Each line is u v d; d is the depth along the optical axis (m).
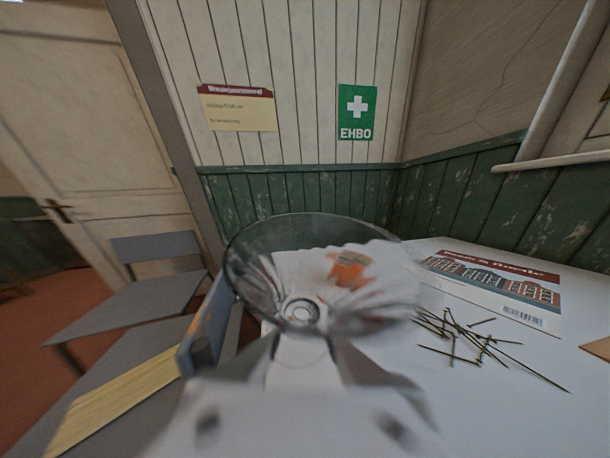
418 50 0.645
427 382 0.162
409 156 0.773
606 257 0.339
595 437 0.122
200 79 0.552
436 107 0.619
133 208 0.874
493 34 0.444
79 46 0.620
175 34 0.497
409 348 0.197
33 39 0.592
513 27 0.409
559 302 0.257
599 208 0.338
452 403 0.145
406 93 0.705
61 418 0.304
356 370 0.069
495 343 0.196
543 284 0.304
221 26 0.510
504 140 0.448
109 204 0.844
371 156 0.786
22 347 0.834
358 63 0.622
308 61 0.590
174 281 0.805
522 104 0.415
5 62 0.598
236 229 0.798
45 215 1.770
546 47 0.368
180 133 0.599
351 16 0.563
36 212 1.708
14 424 0.535
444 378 0.164
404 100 0.711
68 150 0.731
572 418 0.132
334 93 0.647
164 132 0.588
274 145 0.680
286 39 0.553
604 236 0.337
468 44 0.499
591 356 0.178
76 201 0.810
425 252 0.492
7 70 0.606
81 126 0.708
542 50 0.374
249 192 0.738
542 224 0.414
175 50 0.511
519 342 0.195
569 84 0.383
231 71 0.558
